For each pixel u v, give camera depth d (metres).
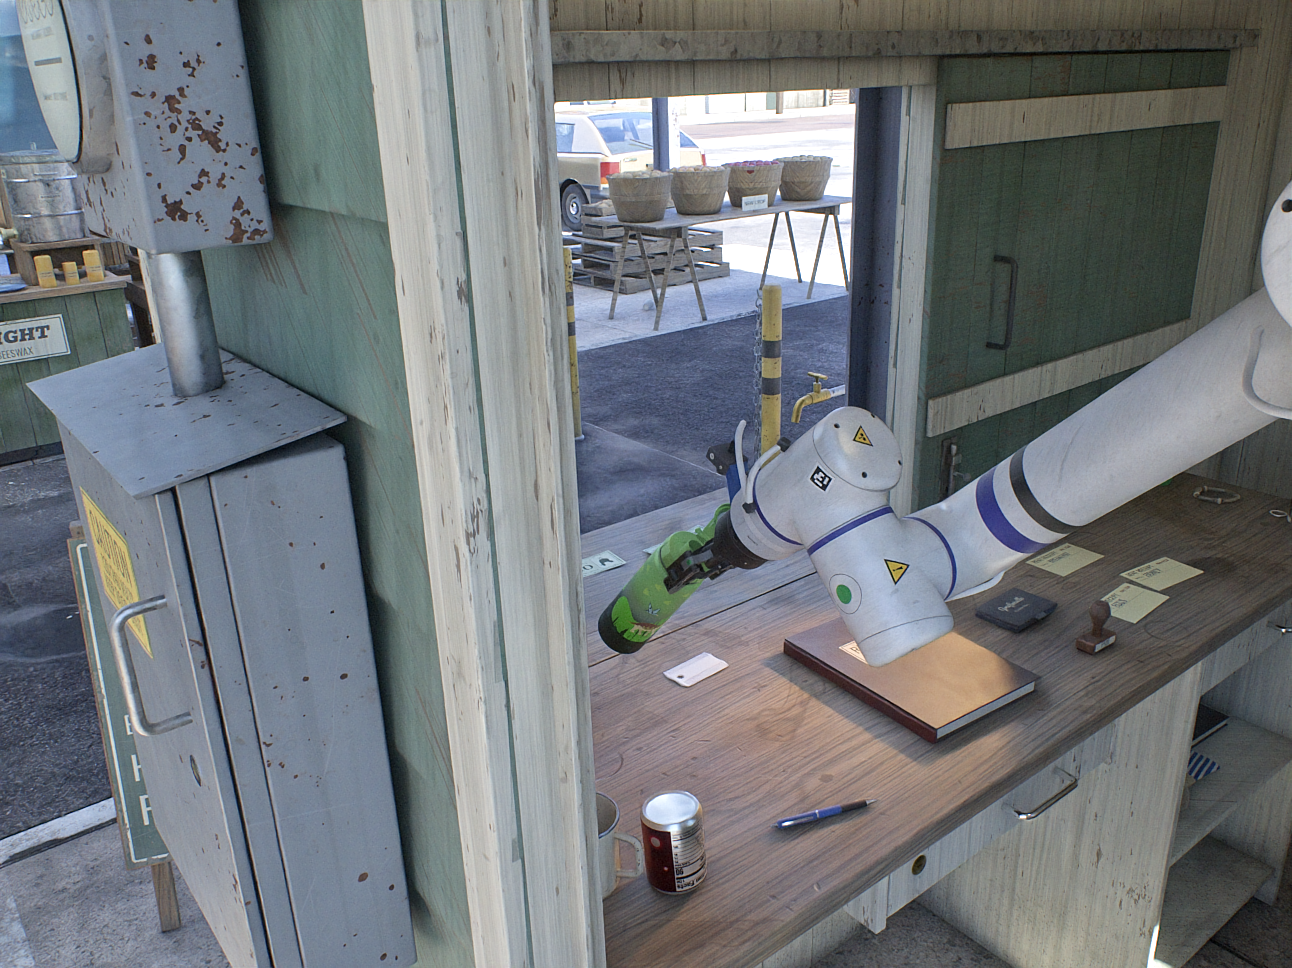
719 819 1.266
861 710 1.471
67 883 2.530
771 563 1.918
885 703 1.452
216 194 0.763
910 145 1.831
